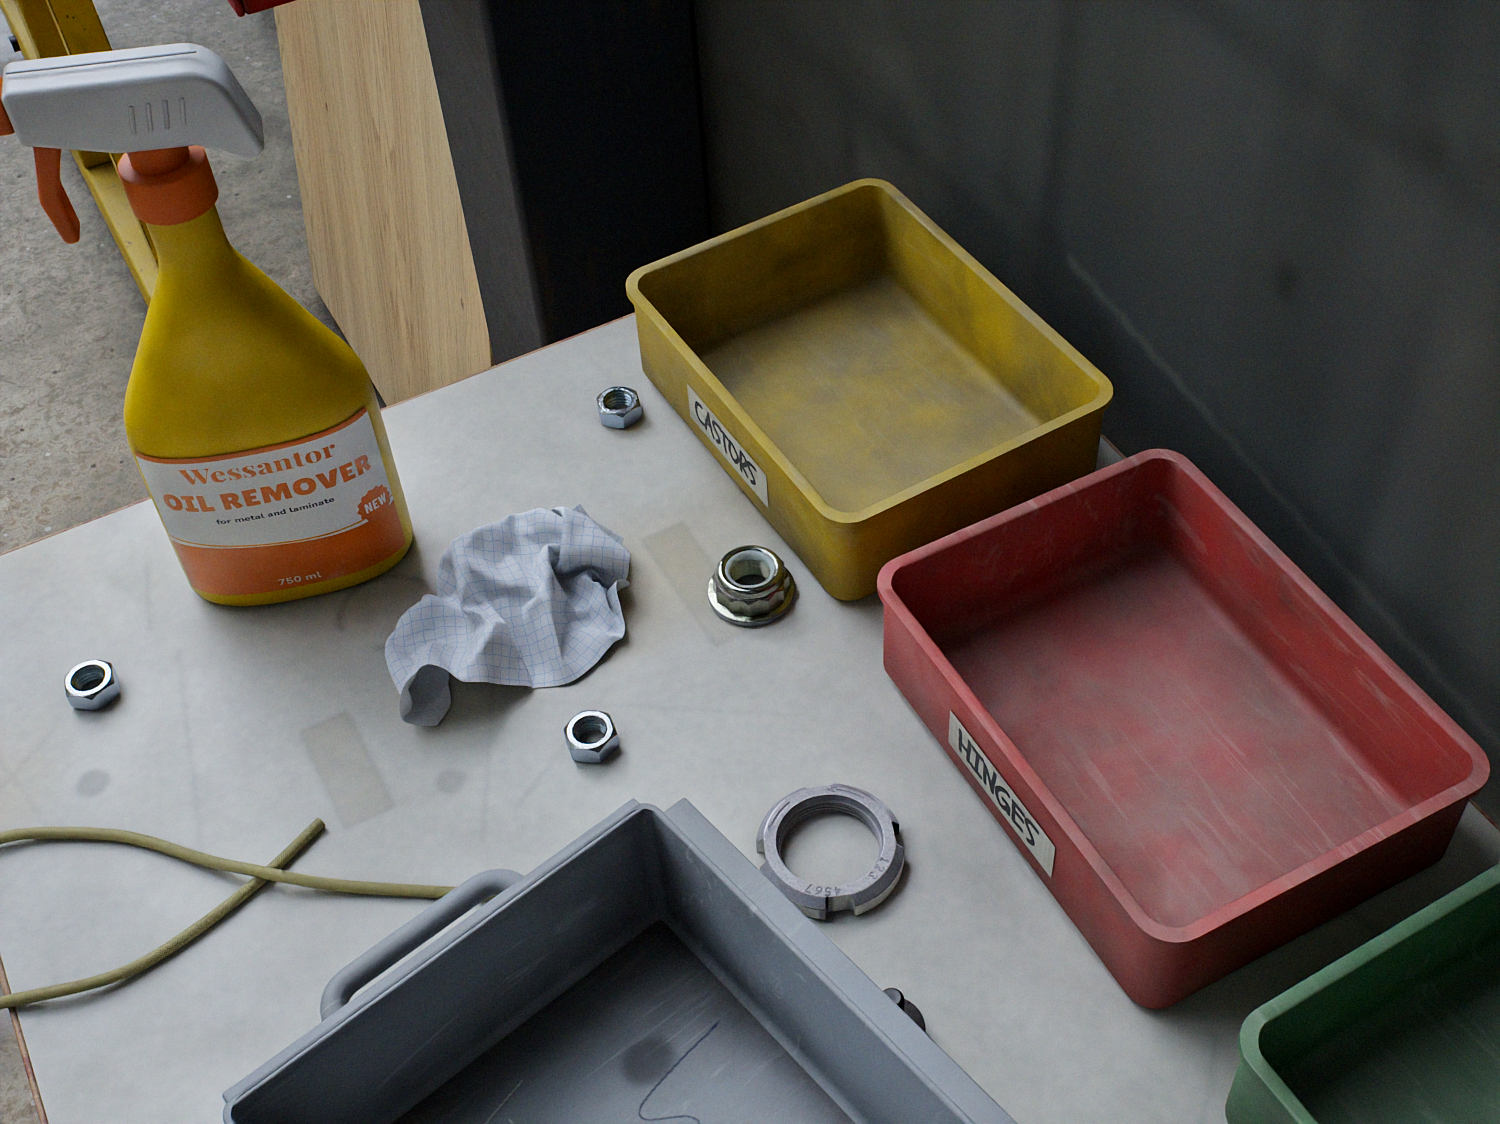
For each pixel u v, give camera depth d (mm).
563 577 815
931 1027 663
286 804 743
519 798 740
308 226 2107
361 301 1983
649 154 1264
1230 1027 658
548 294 1302
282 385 732
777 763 746
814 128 1107
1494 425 669
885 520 770
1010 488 806
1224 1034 656
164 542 848
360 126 1755
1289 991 601
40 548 849
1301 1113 573
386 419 900
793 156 1153
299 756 759
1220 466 846
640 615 805
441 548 838
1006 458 789
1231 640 775
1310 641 730
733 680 777
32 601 826
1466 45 608
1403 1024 652
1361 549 772
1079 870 657
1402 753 701
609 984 677
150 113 641
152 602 823
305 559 797
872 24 985
